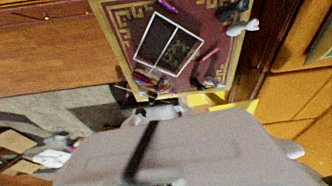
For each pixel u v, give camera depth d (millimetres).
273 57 685
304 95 836
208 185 66
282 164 64
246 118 93
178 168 77
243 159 71
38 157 1805
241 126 89
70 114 1316
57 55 886
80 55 899
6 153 1464
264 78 786
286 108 924
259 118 991
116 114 1378
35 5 452
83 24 768
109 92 1152
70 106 1235
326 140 1026
